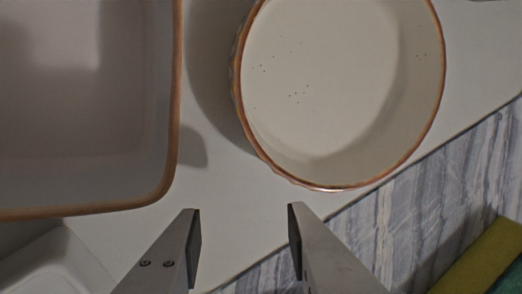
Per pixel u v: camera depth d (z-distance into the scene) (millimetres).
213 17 207
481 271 274
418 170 266
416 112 237
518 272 263
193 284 151
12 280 155
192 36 205
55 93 182
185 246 149
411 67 243
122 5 186
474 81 274
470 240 294
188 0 201
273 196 236
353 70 235
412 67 242
